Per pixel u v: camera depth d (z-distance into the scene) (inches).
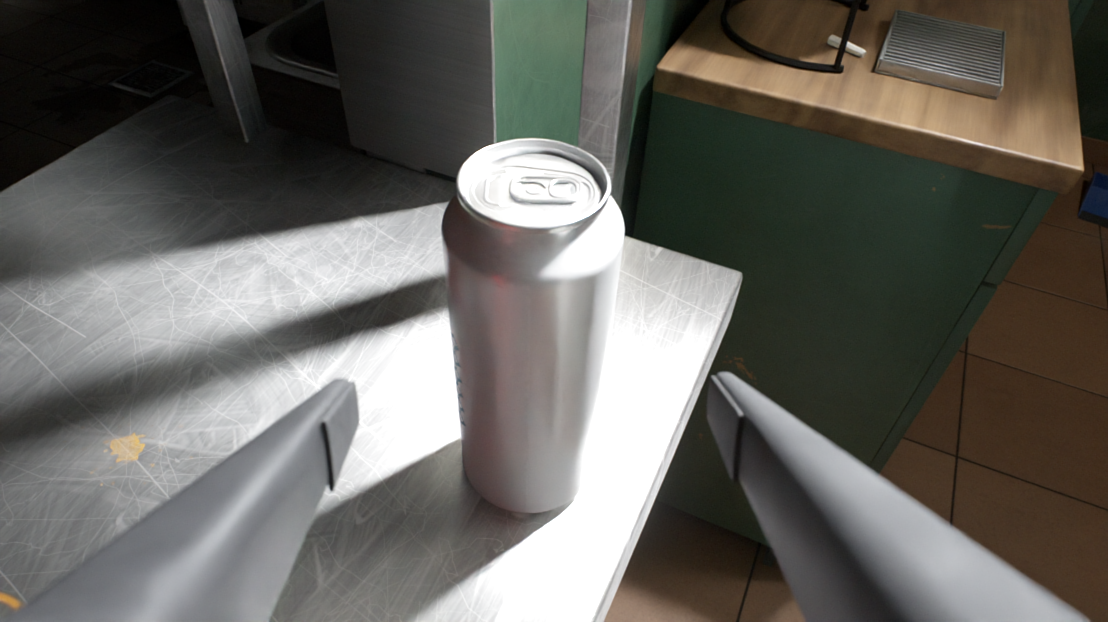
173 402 15.41
